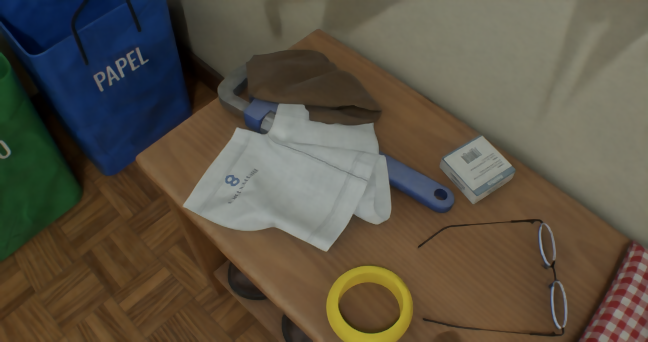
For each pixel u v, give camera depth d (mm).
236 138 672
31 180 980
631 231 600
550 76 559
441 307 545
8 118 857
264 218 583
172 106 1182
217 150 667
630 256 546
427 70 707
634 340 474
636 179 550
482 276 565
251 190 618
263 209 590
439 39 653
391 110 704
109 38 930
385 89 726
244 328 969
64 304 989
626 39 463
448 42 645
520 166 650
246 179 631
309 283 563
